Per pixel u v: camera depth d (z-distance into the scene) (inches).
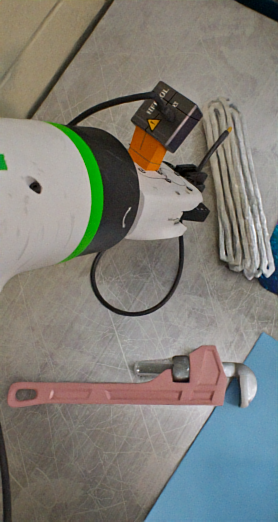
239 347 27.05
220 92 30.23
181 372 25.66
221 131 28.88
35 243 14.67
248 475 25.54
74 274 27.88
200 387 25.68
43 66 29.35
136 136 20.15
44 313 27.42
